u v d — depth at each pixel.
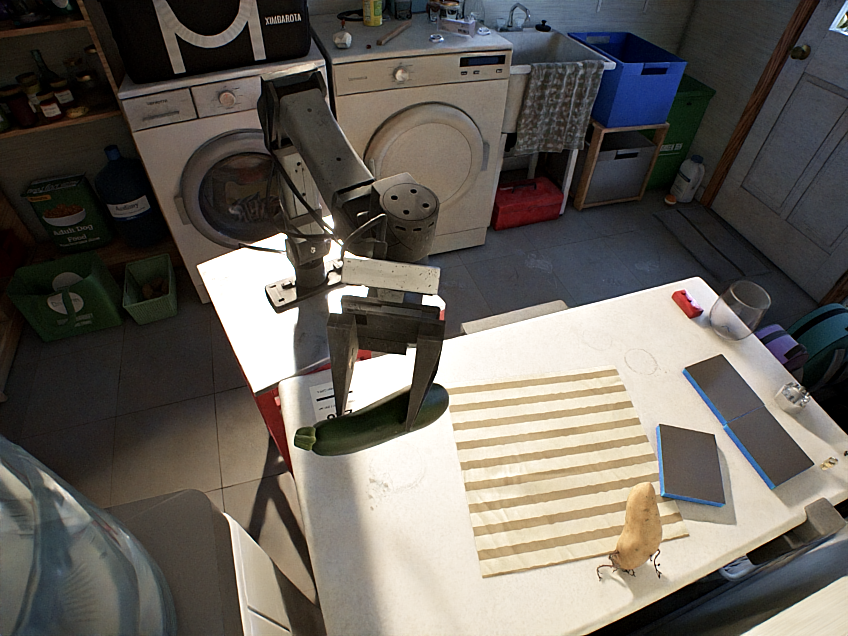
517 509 0.630
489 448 0.693
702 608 1.063
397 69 1.529
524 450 0.691
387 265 0.426
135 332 1.947
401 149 1.741
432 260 2.260
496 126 1.836
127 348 1.888
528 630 0.527
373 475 0.665
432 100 1.673
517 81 1.819
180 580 0.447
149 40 1.252
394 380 0.775
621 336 0.840
